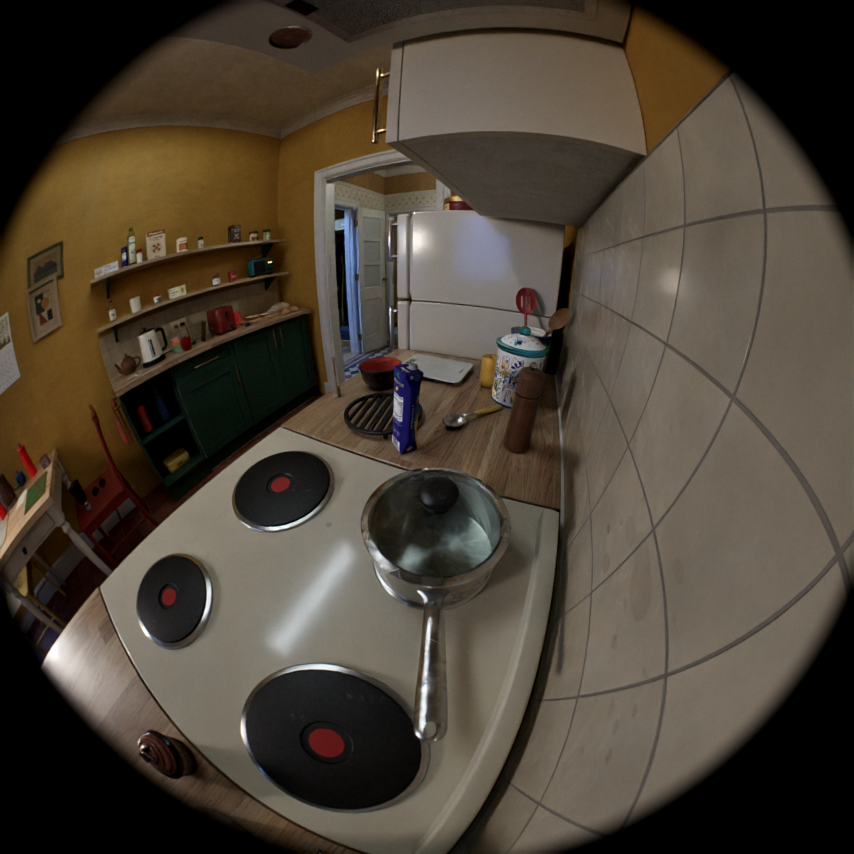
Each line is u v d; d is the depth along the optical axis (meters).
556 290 0.767
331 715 0.132
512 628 0.231
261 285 1.986
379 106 0.213
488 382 0.747
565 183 0.300
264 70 0.425
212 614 0.201
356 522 0.365
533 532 0.350
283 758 0.070
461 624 0.240
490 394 0.726
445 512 0.262
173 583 0.209
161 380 1.307
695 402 0.109
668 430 0.139
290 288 2.187
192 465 1.398
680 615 0.064
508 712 0.129
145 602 0.163
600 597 0.158
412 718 0.141
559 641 0.186
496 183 0.374
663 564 0.100
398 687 0.174
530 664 0.172
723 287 0.075
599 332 0.367
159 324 1.202
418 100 0.178
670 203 0.111
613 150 0.148
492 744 0.101
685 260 0.112
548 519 0.334
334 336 2.293
